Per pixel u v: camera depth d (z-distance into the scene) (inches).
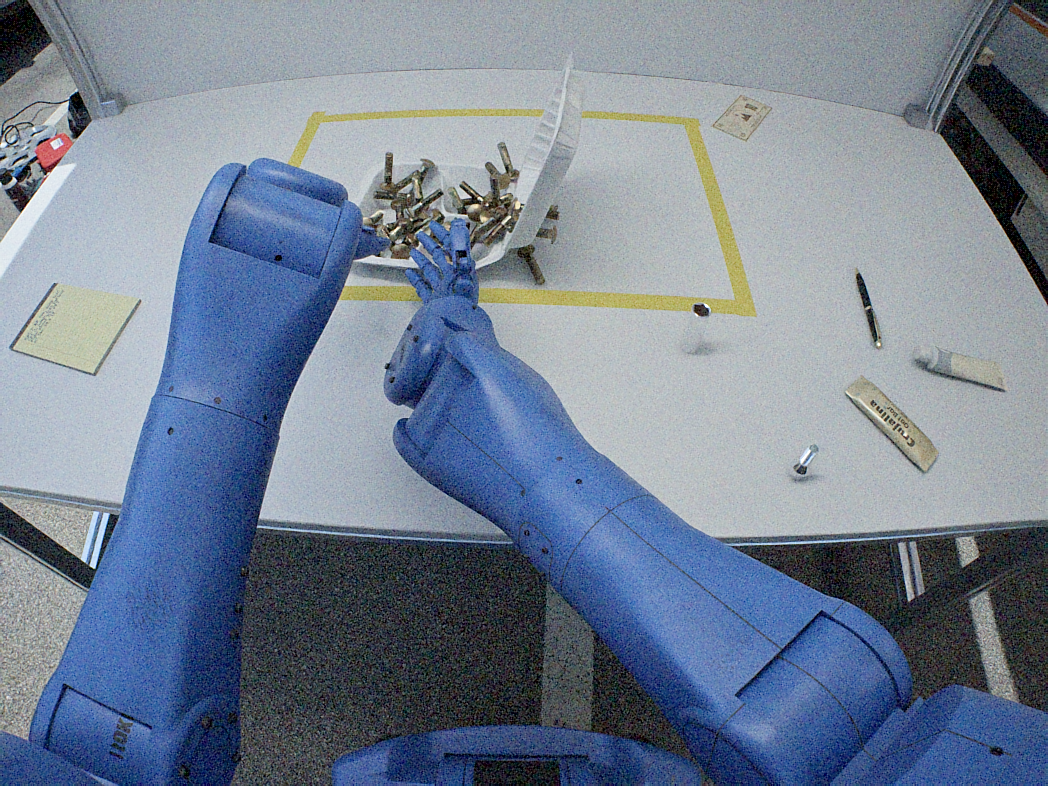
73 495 24.29
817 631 10.49
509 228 29.23
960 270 32.41
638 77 42.50
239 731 12.38
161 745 9.66
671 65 41.82
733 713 9.62
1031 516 23.55
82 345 28.69
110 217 34.91
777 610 10.94
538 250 32.14
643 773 32.03
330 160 36.76
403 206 33.43
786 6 36.46
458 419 16.66
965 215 35.53
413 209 32.80
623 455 25.75
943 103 39.09
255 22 38.74
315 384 27.63
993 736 6.67
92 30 37.47
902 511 24.06
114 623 10.55
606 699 47.94
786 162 37.18
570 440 15.65
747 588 11.50
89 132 41.56
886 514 24.02
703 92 41.66
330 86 42.12
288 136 38.54
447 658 49.89
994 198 63.72
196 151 38.31
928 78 39.04
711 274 31.36
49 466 25.03
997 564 32.52
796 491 24.75
